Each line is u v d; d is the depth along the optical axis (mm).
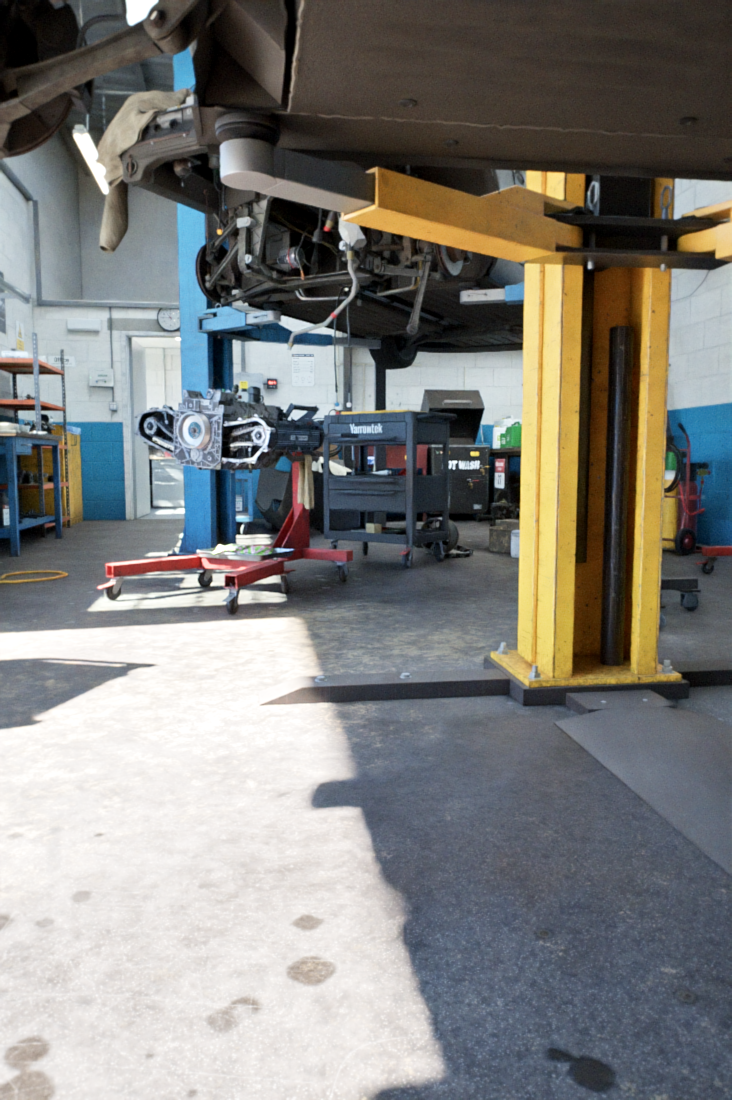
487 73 1341
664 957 1135
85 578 4793
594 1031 988
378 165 3812
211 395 4076
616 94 1429
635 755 1855
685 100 1443
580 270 2207
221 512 6105
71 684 2522
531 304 2385
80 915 1241
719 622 3480
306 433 4054
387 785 1736
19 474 7421
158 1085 903
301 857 1421
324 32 1212
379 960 1128
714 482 6499
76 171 11671
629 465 2501
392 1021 1006
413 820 1567
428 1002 1041
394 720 2171
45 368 7721
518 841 1481
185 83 5543
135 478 9604
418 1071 923
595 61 1313
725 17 1185
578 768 1831
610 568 2437
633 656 2378
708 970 1106
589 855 1428
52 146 10221
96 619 3555
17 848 1455
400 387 9806
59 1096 887
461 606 3866
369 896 1294
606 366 2496
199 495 5817
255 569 3827
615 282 2473
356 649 2987
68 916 1238
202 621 3509
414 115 1504
